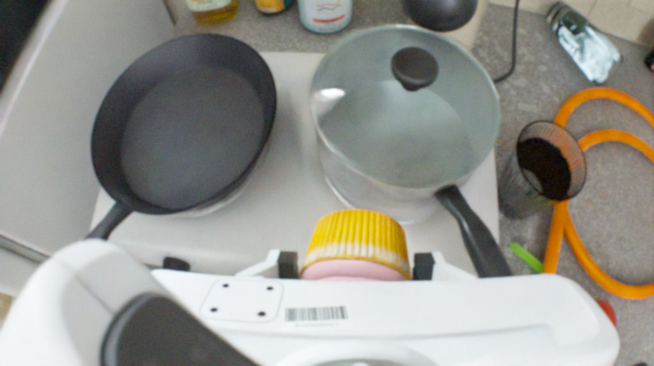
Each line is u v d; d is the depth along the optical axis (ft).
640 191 1.520
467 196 1.297
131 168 1.331
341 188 1.190
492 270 0.837
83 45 1.399
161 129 1.386
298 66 1.523
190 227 1.291
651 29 1.761
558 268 1.418
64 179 1.394
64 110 1.347
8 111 1.010
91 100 1.538
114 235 1.287
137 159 1.344
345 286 0.510
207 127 1.378
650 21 1.707
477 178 1.320
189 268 1.343
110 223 1.103
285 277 0.647
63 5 1.201
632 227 1.455
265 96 1.361
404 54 0.941
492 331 0.405
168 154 1.344
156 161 1.336
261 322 0.431
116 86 1.336
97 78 1.558
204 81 1.459
